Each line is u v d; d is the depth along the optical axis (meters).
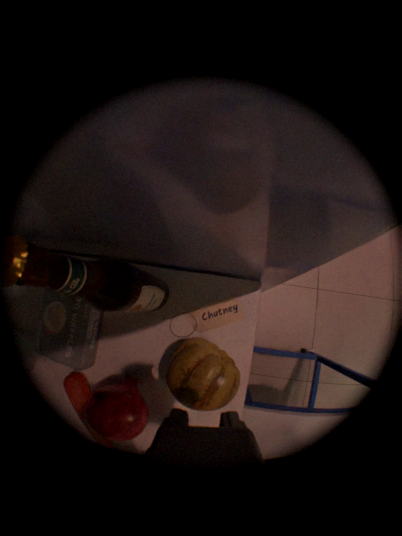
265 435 0.280
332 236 0.107
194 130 0.054
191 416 0.257
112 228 0.162
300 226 0.104
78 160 0.074
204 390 0.181
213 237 0.145
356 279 1.097
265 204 0.089
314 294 1.116
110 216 0.136
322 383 1.004
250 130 0.051
